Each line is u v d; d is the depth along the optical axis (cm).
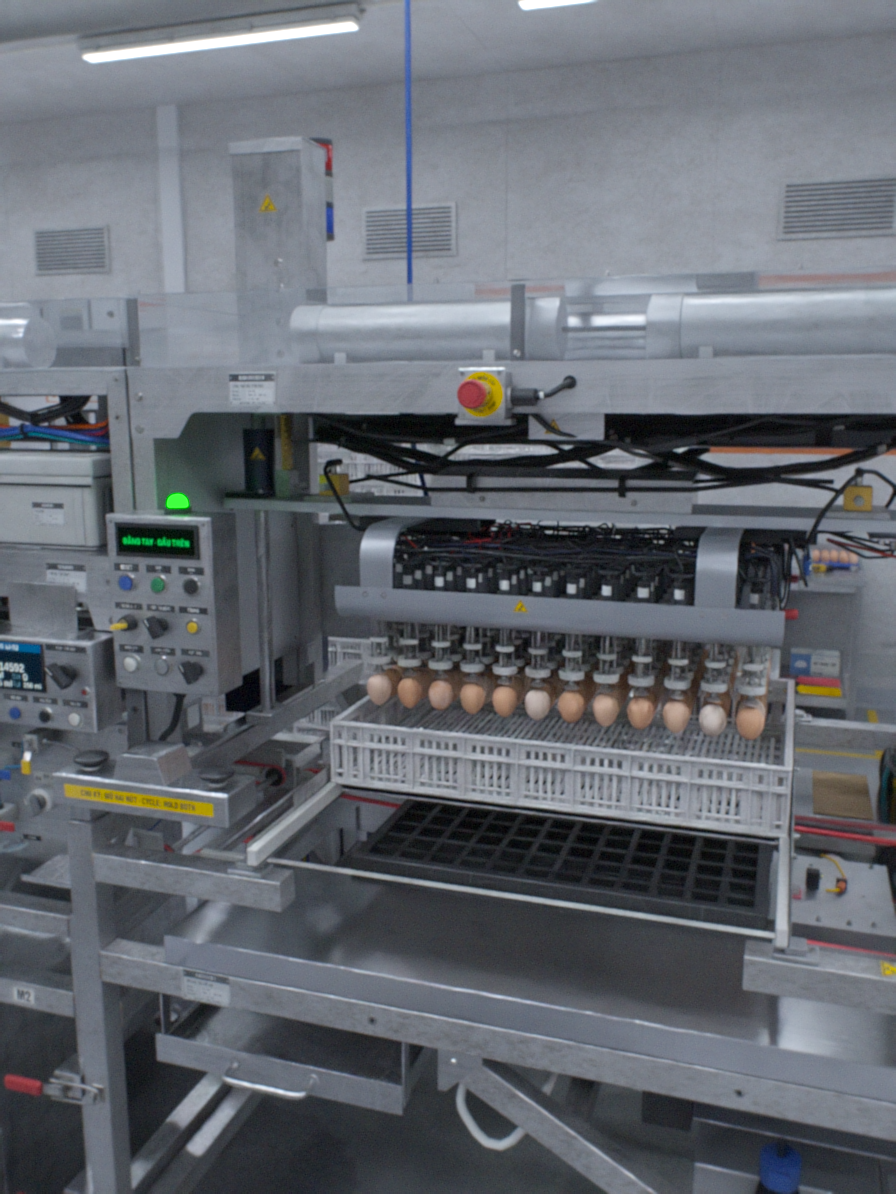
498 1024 156.4
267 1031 184.3
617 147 580.7
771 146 556.1
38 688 186.9
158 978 175.4
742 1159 163.7
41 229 704.8
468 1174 247.3
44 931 189.1
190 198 667.6
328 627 257.5
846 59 538.0
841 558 571.5
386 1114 268.0
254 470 214.8
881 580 604.9
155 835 209.2
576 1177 246.2
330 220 230.8
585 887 184.5
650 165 576.9
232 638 184.1
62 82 610.0
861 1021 149.0
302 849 253.3
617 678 179.2
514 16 506.4
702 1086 147.7
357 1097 166.5
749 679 172.6
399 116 616.0
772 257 565.5
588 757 177.2
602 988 157.4
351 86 619.4
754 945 145.3
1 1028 203.0
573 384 159.9
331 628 257.3
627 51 558.1
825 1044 143.7
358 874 195.6
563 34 531.7
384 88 615.9
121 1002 185.4
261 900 166.0
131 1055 292.4
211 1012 190.1
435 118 609.6
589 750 176.2
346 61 573.4
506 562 182.5
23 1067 209.7
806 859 207.4
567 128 587.3
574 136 586.9
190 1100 227.9
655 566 186.1
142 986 176.8
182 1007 315.4
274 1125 264.1
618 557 175.5
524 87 590.8
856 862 220.4
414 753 187.5
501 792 190.0
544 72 585.9
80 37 534.2
